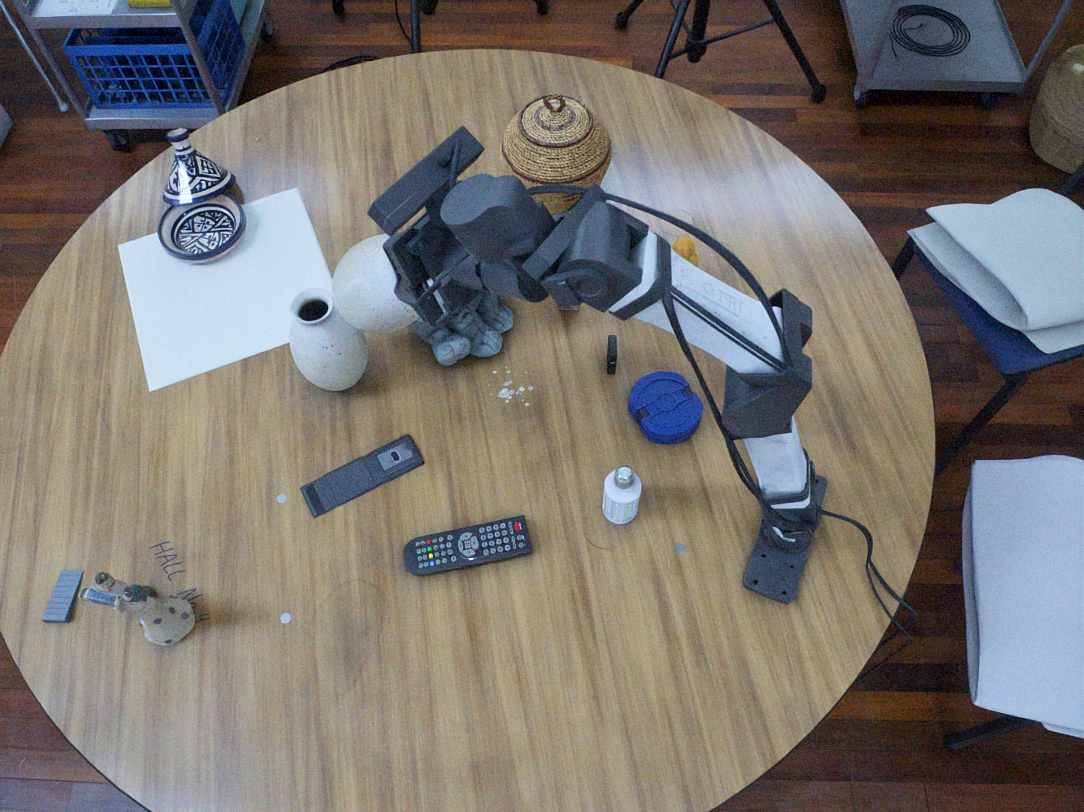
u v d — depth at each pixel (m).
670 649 1.109
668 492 1.219
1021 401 2.133
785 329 0.784
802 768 1.713
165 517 1.221
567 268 0.717
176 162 1.457
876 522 1.187
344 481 1.238
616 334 1.356
